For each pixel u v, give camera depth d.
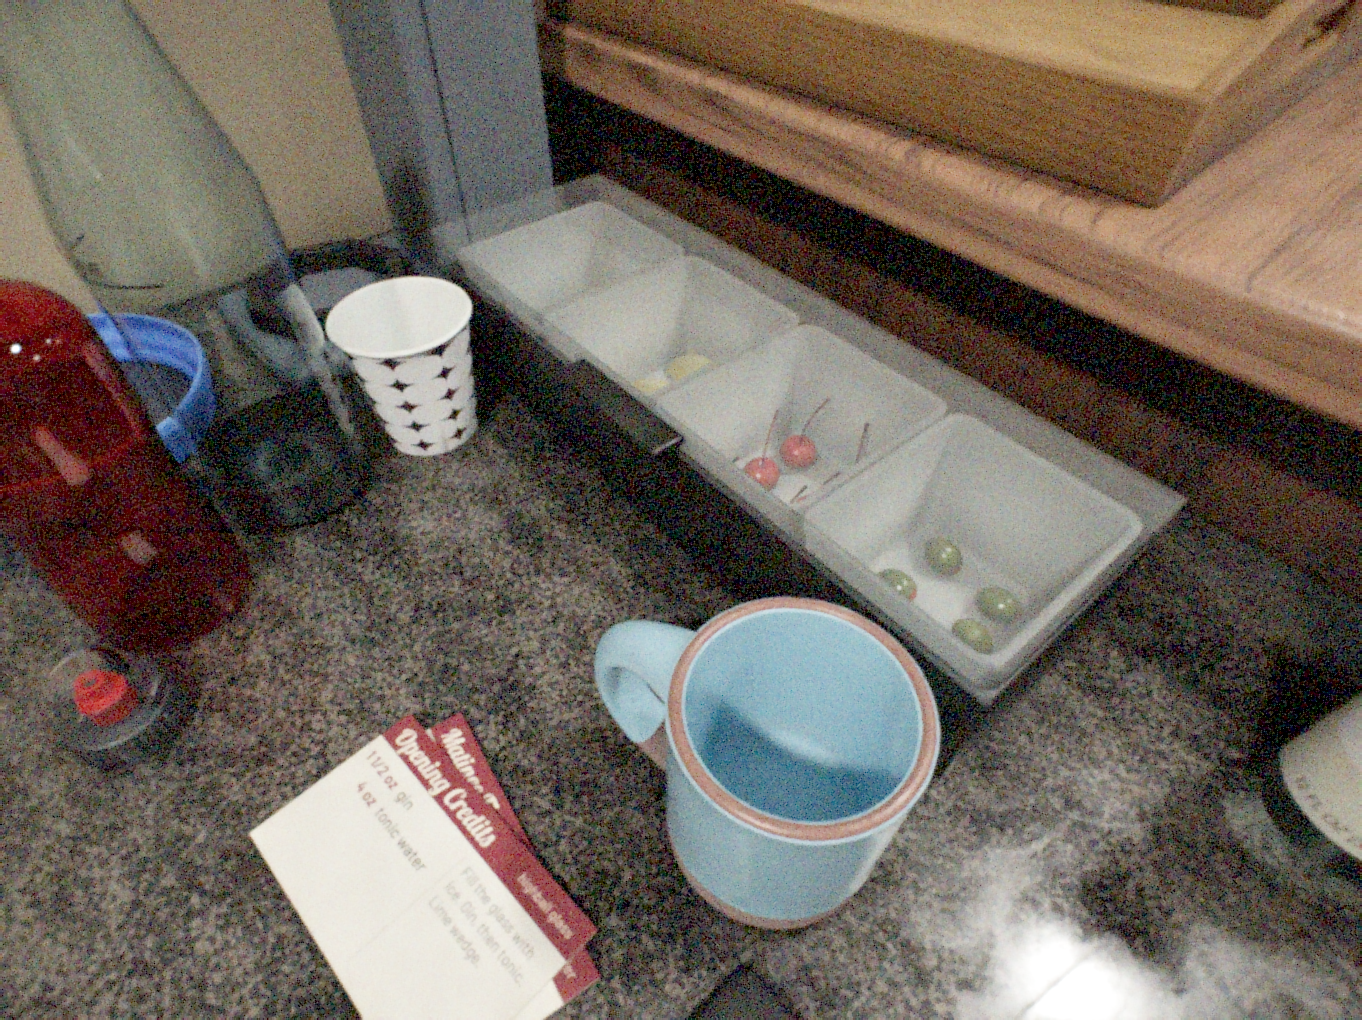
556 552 0.405
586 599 0.384
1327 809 0.274
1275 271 0.300
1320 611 0.377
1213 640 0.365
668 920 0.281
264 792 0.315
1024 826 0.304
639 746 0.302
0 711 0.342
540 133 0.532
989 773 0.320
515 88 0.500
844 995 0.265
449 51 0.458
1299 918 0.282
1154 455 0.426
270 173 0.576
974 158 0.377
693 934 0.278
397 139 0.499
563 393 0.428
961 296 0.472
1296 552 0.393
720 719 0.296
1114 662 0.357
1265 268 0.301
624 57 0.501
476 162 0.510
